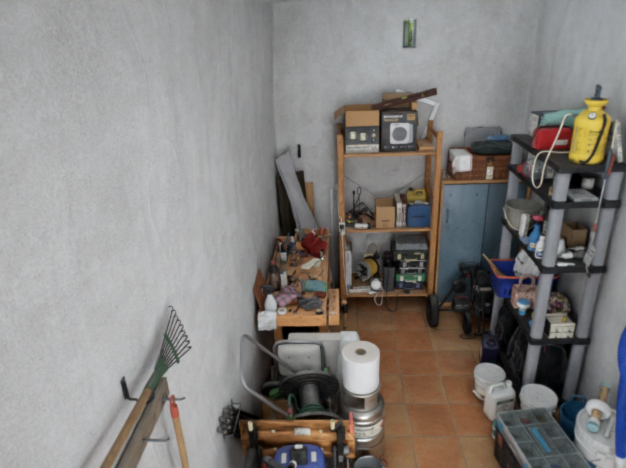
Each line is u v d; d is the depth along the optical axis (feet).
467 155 14.334
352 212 16.578
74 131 3.696
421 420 11.847
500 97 14.865
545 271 10.464
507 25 14.064
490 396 11.554
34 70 3.232
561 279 12.789
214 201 7.940
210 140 7.662
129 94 4.603
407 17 14.111
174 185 5.969
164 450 5.582
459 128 15.286
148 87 5.029
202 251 7.231
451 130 15.322
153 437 5.251
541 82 13.828
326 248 14.193
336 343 10.923
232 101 9.114
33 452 3.229
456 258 15.662
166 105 5.579
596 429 9.316
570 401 11.052
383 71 14.720
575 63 11.773
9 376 3.008
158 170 5.420
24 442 3.140
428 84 14.808
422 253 15.412
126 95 4.544
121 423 4.503
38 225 3.297
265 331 12.869
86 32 3.868
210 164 7.669
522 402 11.267
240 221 9.998
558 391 12.213
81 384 3.830
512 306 12.492
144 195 5.044
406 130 13.936
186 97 6.276
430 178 15.978
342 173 14.280
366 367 9.636
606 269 10.592
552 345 11.834
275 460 8.293
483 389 12.186
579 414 9.778
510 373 12.890
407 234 16.810
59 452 3.512
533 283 12.443
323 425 8.562
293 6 14.110
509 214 12.247
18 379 3.089
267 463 7.841
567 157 10.147
